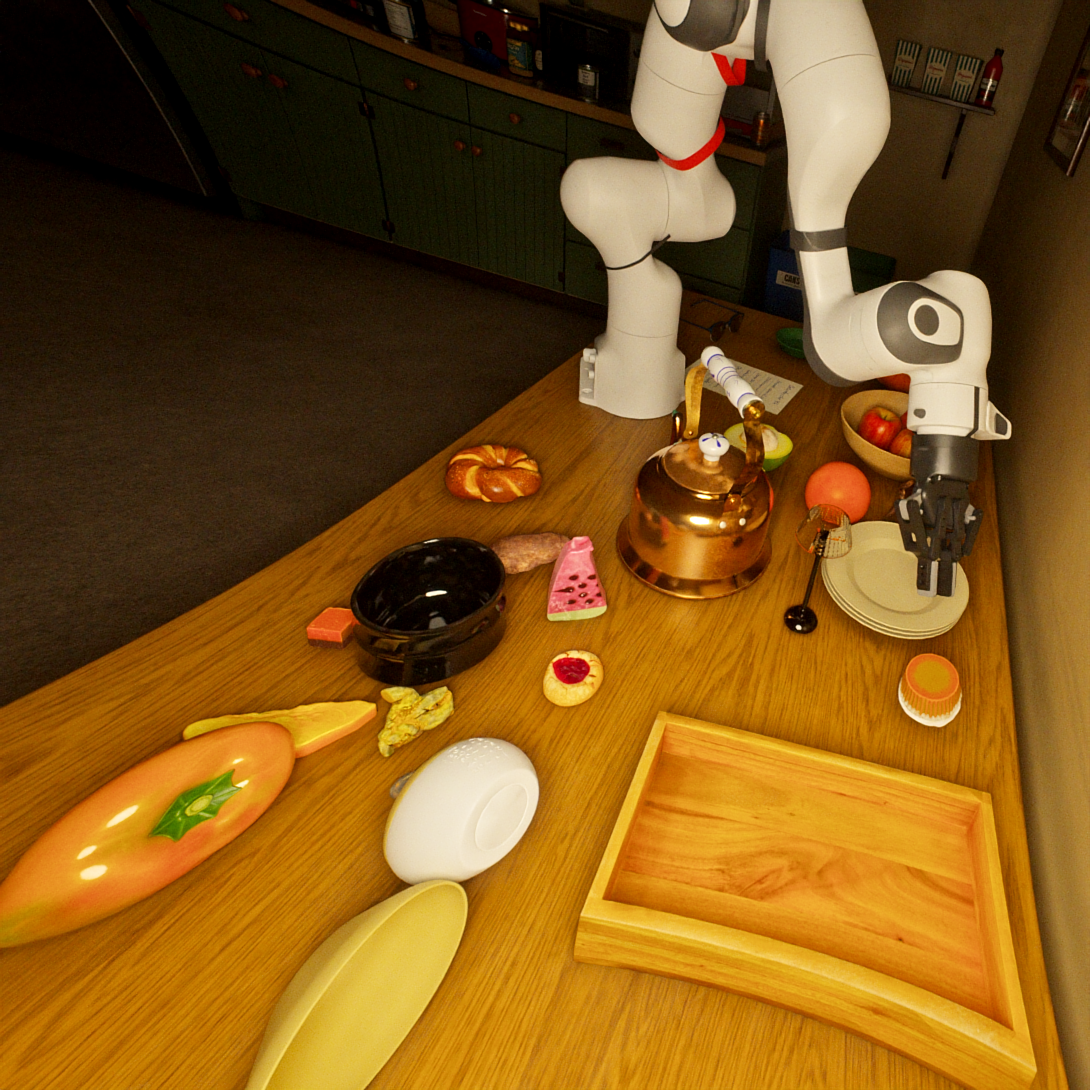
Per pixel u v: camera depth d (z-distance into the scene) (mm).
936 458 714
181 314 2428
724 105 2641
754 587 826
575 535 837
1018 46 2765
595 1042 476
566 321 3010
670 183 943
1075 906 617
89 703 613
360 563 738
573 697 641
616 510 892
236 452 1915
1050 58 2514
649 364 1061
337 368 2332
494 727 614
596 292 2962
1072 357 1072
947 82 2867
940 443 716
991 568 960
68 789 570
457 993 485
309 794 560
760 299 3239
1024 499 1108
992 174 2996
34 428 1910
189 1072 474
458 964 494
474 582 707
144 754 583
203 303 2510
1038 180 1936
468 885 522
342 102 2796
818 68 641
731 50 725
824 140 661
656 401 1096
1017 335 1567
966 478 716
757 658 737
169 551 1635
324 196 3001
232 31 2769
